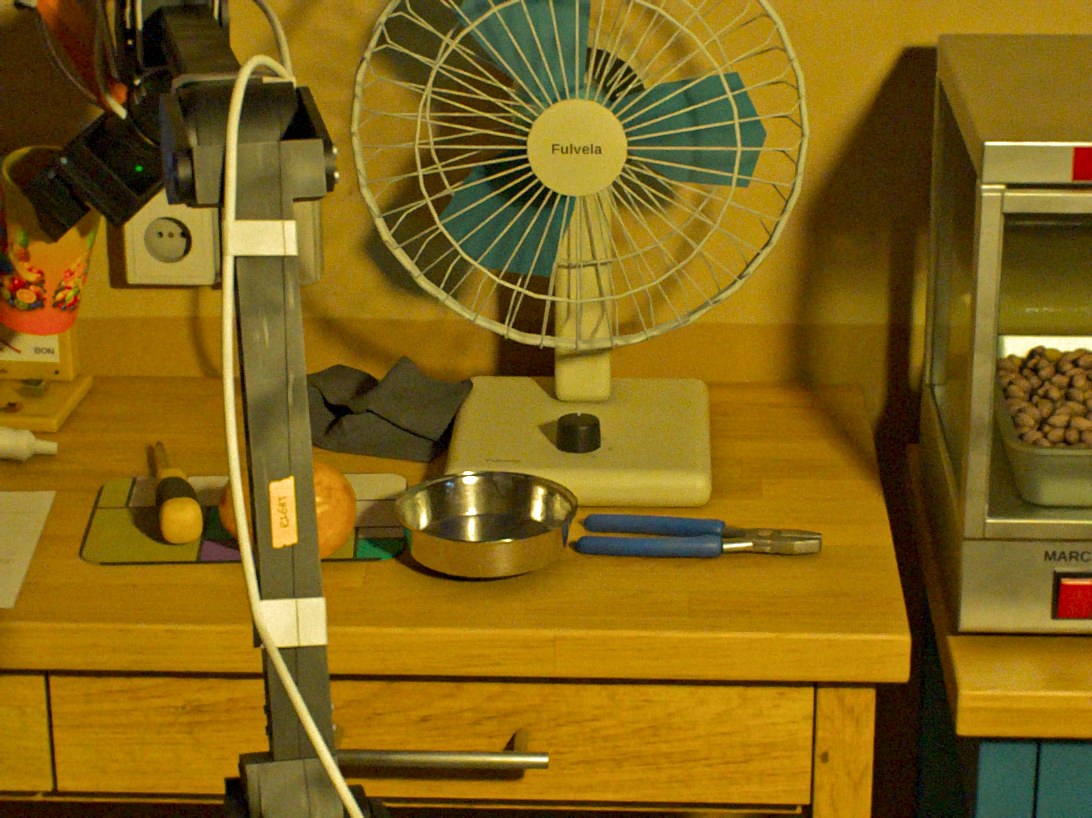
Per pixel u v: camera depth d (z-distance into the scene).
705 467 2.026
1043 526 1.868
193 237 2.222
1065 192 1.787
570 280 2.110
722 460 2.114
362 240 2.260
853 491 2.053
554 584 1.896
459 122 2.221
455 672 1.840
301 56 2.207
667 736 1.877
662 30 2.186
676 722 1.873
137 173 1.986
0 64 2.221
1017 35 2.077
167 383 2.285
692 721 1.872
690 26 2.009
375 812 1.447
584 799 1.897
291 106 1.505
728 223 2.240
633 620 1.840
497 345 2.287
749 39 2.185
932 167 2.118
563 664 1.834
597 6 2.181
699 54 2.191
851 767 1.879
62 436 2.170
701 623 1.835
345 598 1.876
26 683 1.886
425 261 2.263
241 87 1.449
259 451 1.433
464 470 2.020
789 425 2.184
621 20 2.184
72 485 2.073
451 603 1.867
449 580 1.903
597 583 1.897
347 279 2.272
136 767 1.905
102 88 1.953
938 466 2.047
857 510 2.018
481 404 2.147
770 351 2.279
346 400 2.197
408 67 2.206
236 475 1.416
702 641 1.823
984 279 1.808
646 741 1.879
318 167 1.437
